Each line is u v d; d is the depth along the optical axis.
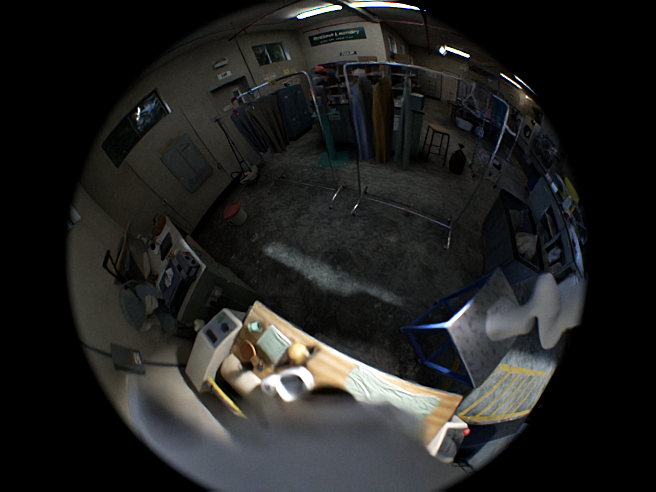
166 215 1.636
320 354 0.539
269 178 2.653
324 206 2.060
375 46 1.238
